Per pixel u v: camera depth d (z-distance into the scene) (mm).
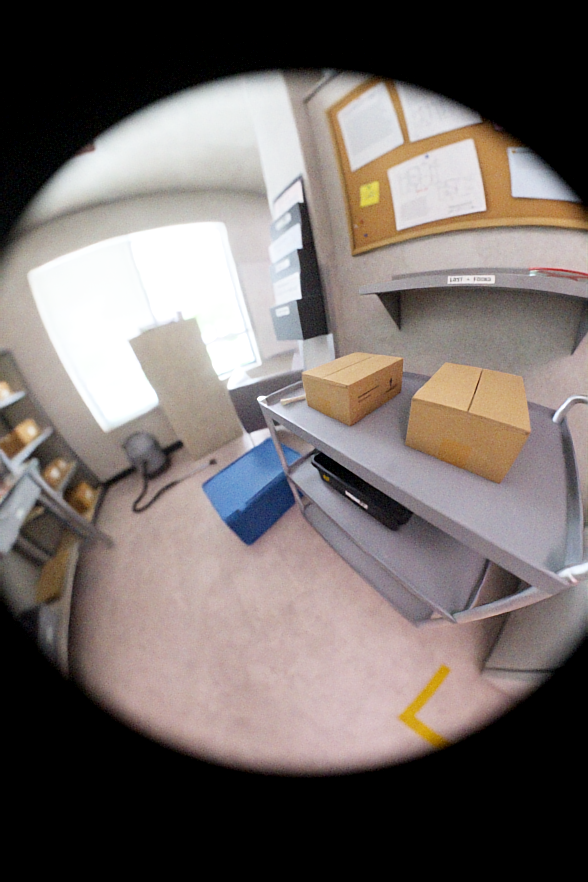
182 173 878
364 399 430
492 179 188
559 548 121
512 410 210
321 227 597
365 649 521
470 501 223
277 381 1375
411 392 523
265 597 766
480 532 169
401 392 534
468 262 373
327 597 734
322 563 878
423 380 568
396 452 339
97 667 335
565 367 287
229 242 1625
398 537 499
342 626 617
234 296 1915
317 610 691
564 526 136
